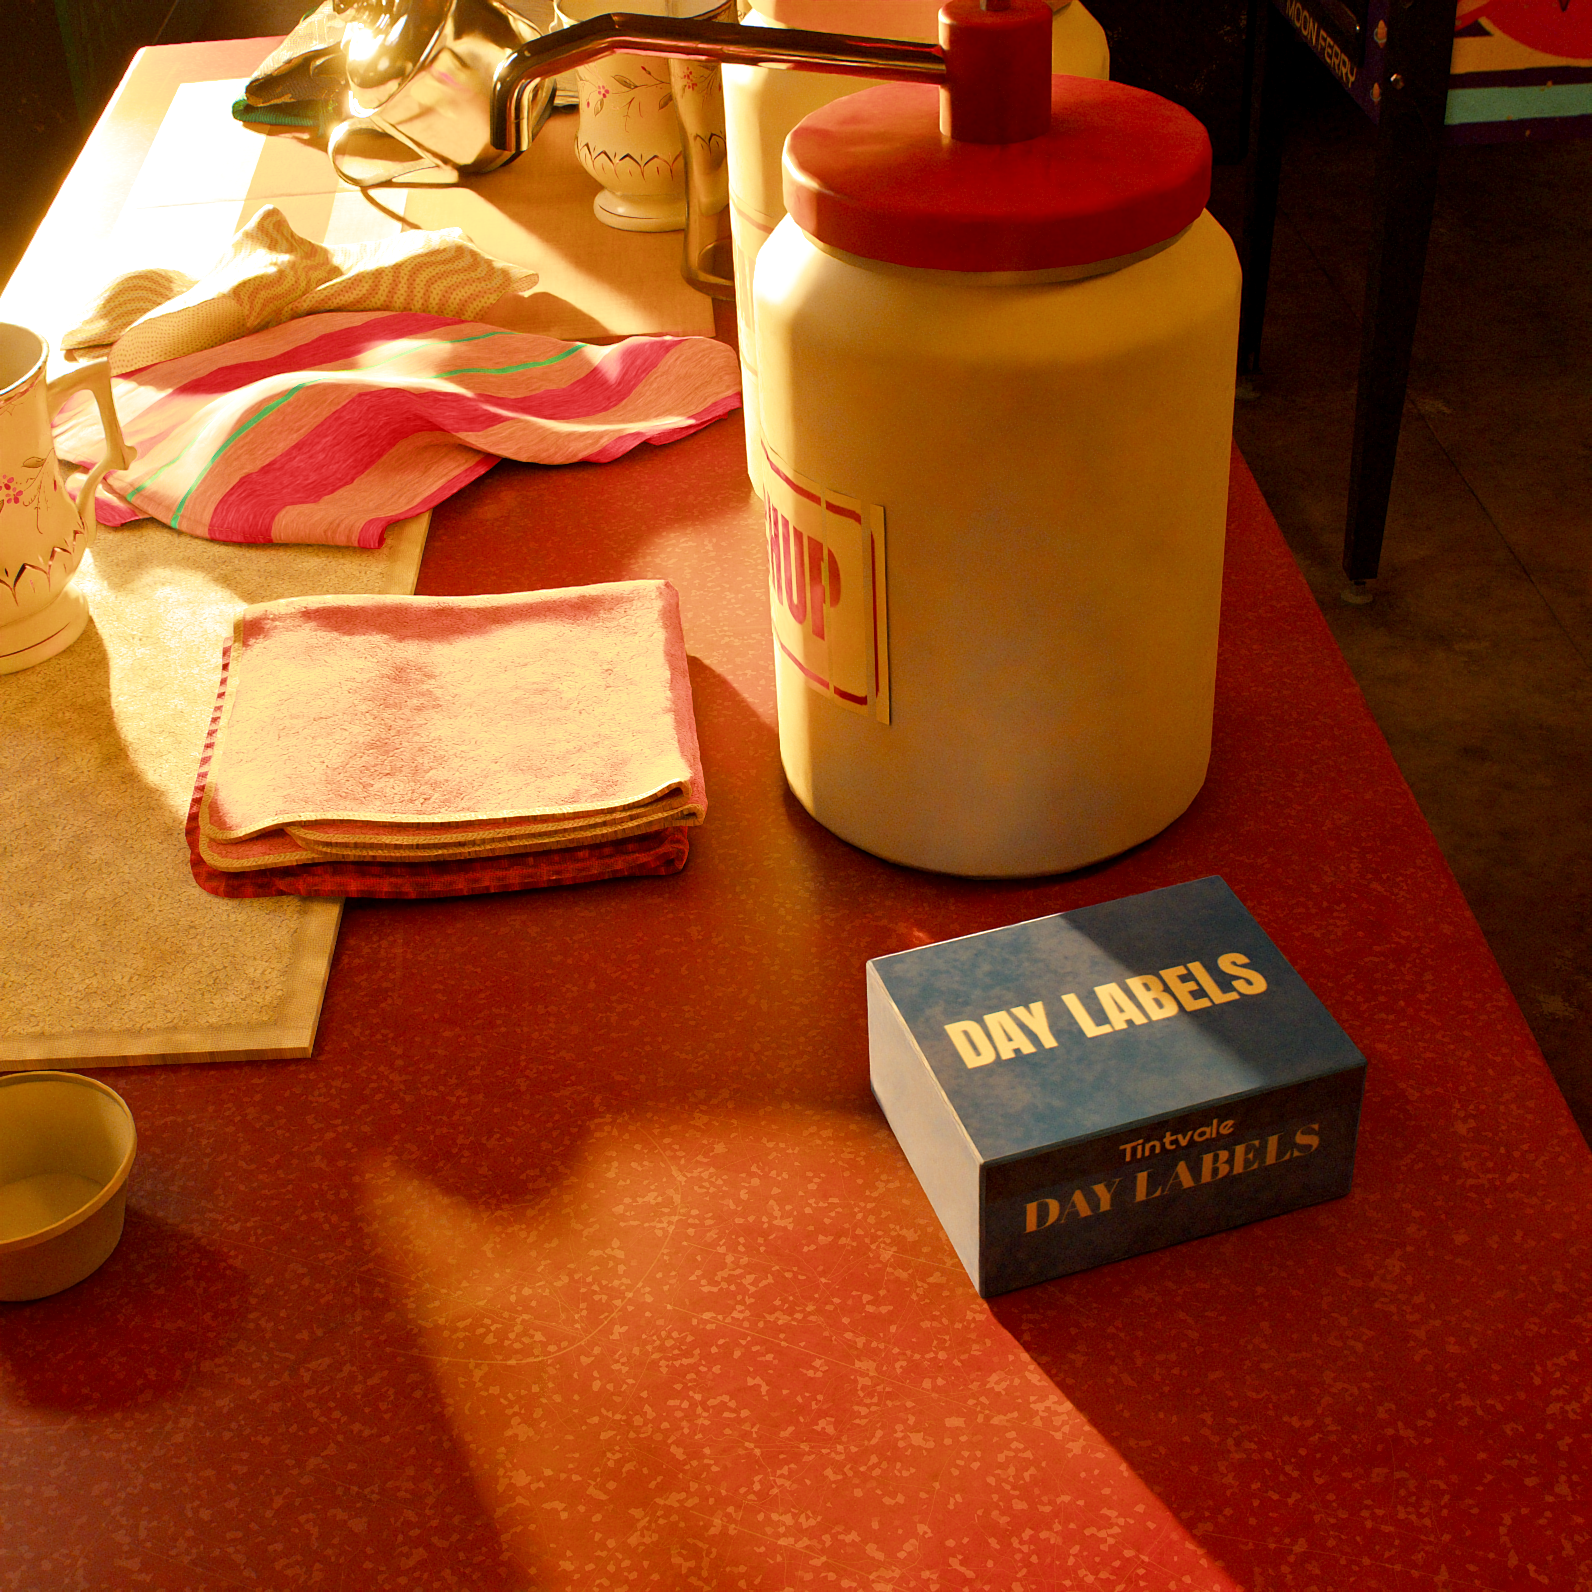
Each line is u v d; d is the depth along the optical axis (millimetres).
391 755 716
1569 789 2270
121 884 695
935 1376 531
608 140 1084
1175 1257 557
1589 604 2556
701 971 655
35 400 763
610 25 587
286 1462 518
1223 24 3589
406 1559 495
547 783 703
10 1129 589
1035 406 588
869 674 650
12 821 725
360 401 899
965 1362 534
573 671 756
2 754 757
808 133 623
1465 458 2854
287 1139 606
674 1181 587
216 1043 633
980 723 645
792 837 706
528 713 736
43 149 3650
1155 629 643
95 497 884
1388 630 2530
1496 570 2626
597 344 1012
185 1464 519
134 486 891
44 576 782
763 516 876
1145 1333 538
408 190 1173
